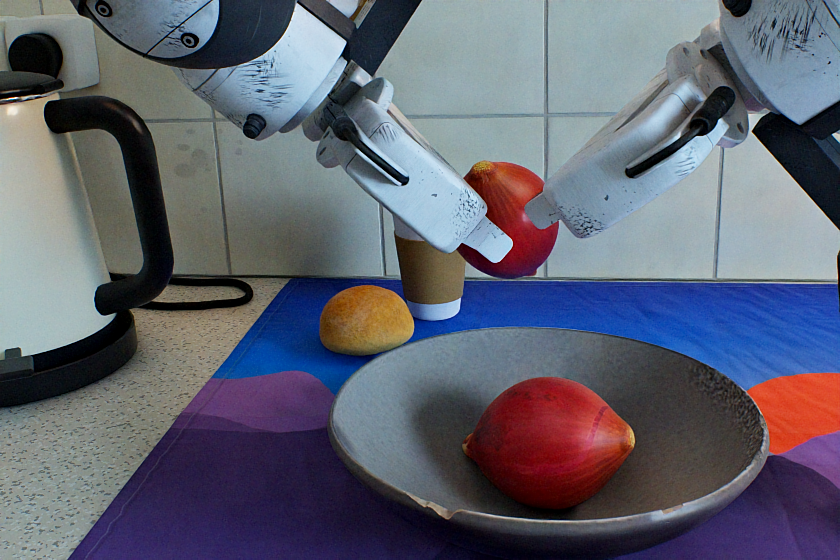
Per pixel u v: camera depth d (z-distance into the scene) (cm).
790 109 47.7
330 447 62.7
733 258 89.3
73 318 72.6
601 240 90.4
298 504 56.5
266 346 78.8
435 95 88.2
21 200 69.0
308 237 94.2
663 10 83.2
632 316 82.2
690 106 48.1
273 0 40.0
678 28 83.5
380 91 56.6
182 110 91.8
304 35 52.2
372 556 51.4
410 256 80.2
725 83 53.7
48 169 70.4
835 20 44.4
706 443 51.9
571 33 84.9
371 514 55.2
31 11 90.8
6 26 87.2
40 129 69.8
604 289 88.7
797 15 45.1
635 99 57.4
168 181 94.3
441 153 89.8
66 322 72.1
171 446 63.7
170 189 94.5
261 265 95.8
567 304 85.5
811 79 46.2
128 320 80.2
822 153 50.4
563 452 49.4
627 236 89.9
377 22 55.4
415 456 53.8
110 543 53.5
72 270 72.4
